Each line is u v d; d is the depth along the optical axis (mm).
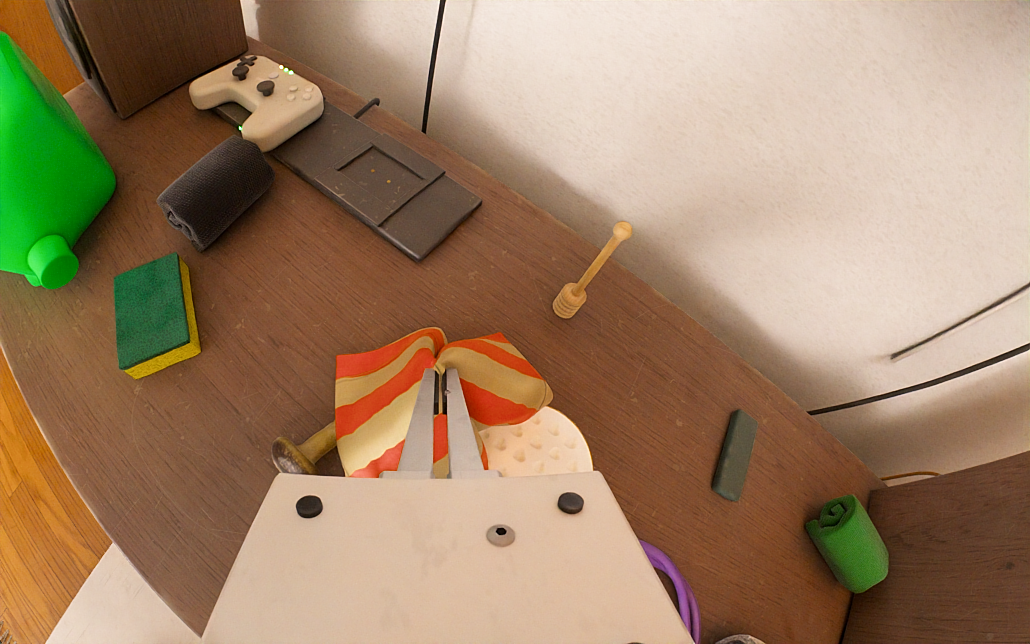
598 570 67
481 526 77
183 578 168
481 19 334
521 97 381
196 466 202
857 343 342
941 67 153
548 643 52
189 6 278
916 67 166
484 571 66
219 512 194
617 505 86
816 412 372
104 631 375
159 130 305
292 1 423
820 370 397
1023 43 102
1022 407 231
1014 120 134
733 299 411
